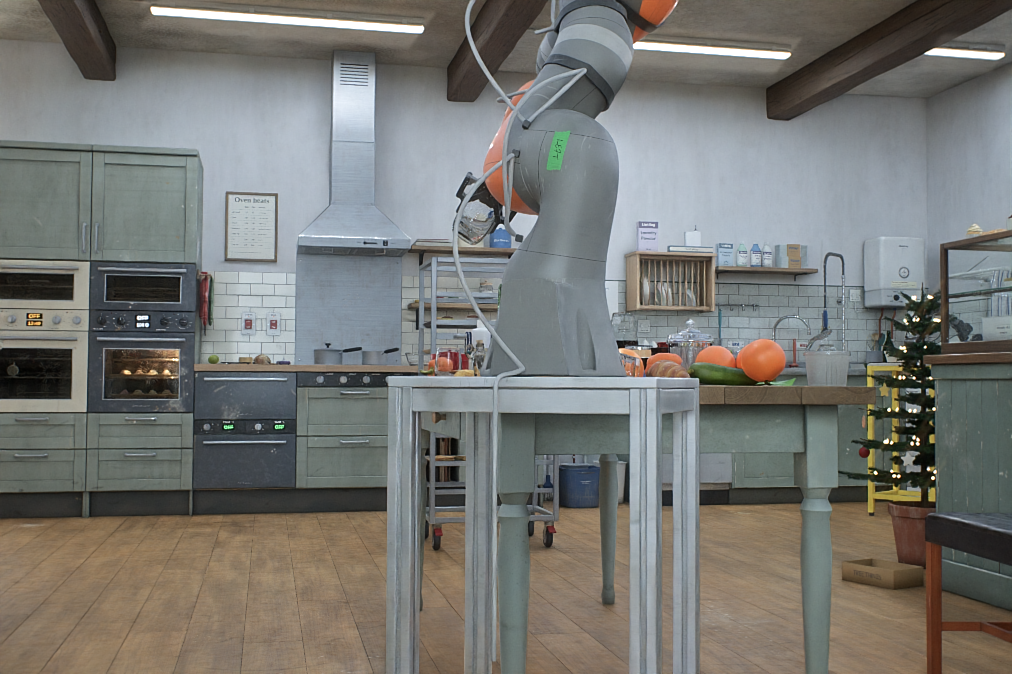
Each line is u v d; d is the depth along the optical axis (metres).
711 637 3.582
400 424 1.759
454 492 5.396
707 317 8.071
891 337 8.345
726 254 7.990
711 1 6.368
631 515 1.631
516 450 2.399
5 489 6.489
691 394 1.920
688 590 1.939
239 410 6.783
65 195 6.627
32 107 7.166
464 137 7.754
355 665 3.207
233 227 7.392
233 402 6.778
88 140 7.231
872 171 8.404
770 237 8.209
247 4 6.459
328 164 7.550
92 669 3.148
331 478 6.883
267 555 5.208
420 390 1.745
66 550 5.328
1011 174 7.530
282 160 7.486
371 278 7.571
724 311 8.100
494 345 1.844
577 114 1.831
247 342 7.381
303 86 7.534
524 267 1.813
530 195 1.845
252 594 4.260
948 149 8.233
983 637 3.601
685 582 1.948
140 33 7.011
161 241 6.732
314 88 7.549
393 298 7.598
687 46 7.015
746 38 7.050
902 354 5.002
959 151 8.101
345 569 4.833
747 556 5.252
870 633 3.650
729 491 7.481
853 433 7.642
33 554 5.202
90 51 6.628
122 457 6.631
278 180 7.476
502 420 2.395
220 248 7.379
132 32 6.992
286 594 4.263
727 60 7.534
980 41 7.087
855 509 7.225
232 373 6.783
